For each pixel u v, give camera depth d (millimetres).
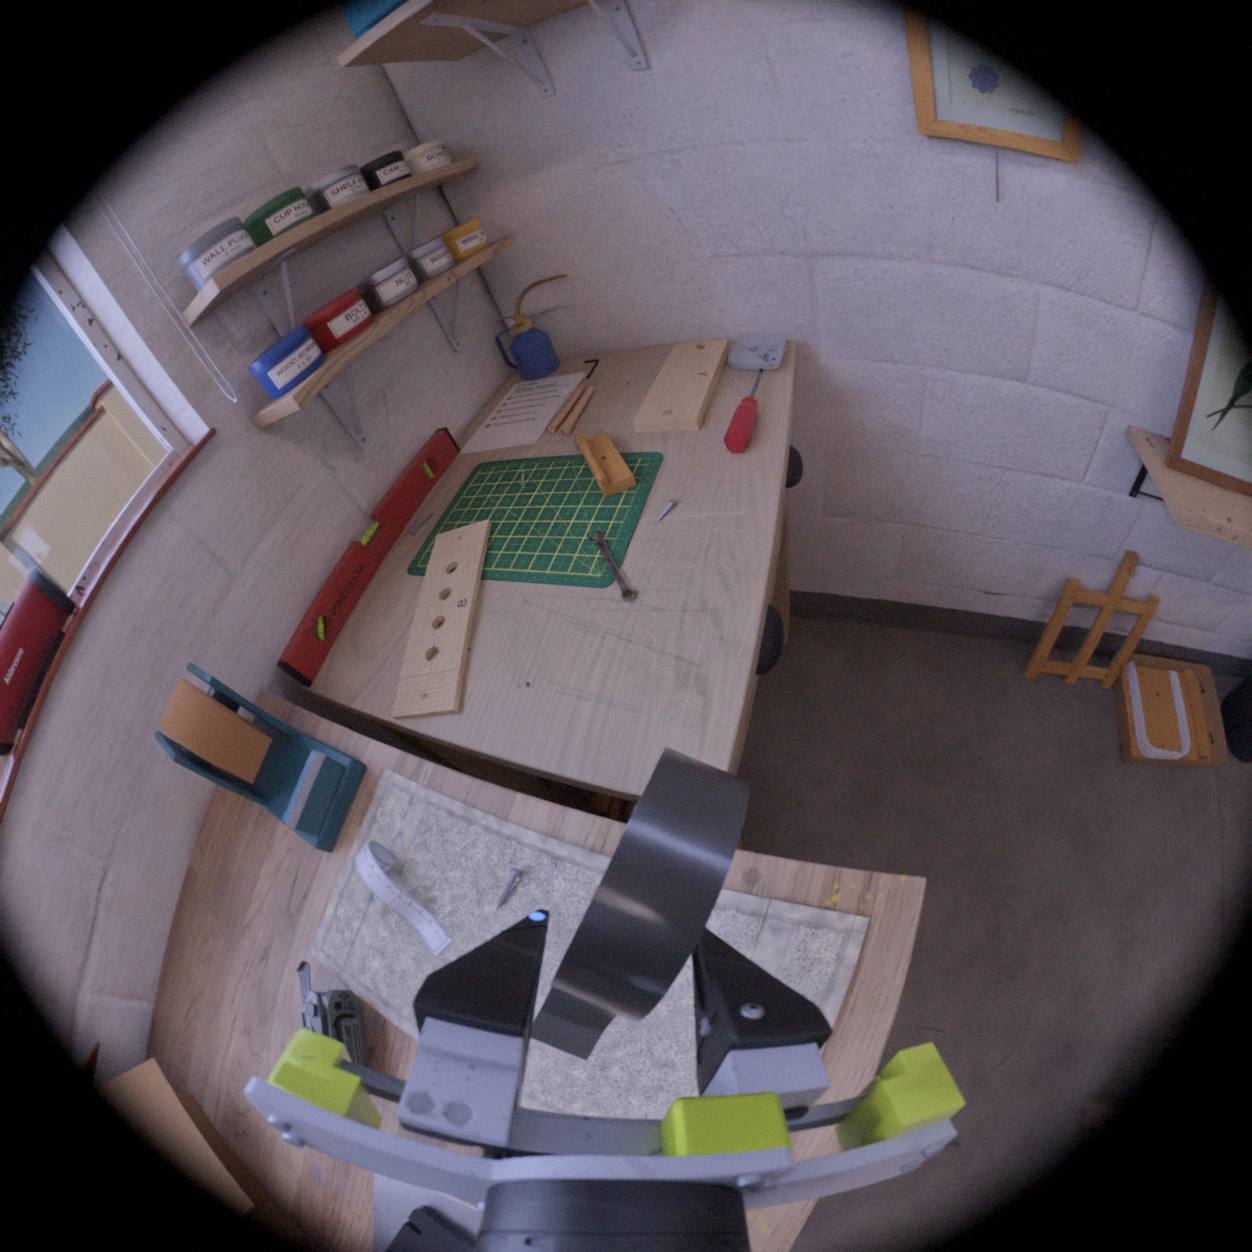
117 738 322
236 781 363
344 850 349
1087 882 700
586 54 331
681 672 416
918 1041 676
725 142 435
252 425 447
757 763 1183
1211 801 582
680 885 118
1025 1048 542
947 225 417
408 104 410
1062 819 817
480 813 335
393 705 487
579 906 280
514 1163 50
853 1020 197
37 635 227
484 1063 74
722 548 478
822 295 617
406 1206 148
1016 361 544
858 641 1277
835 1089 174
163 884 354
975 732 1031
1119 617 843
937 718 1088
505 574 541
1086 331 416
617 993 116
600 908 117
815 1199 127
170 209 221
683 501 530
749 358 673
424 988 87
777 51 275
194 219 256
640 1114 191
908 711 1126
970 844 893
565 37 305
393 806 357
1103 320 380
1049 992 597
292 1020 263
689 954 111
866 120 328
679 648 429
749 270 621
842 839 1014
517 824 327
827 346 696
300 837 367
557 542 546
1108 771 812
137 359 300
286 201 296
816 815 1066
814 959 224
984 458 732
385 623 564
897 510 938
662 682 416
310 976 287
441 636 506
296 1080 59
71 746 263
